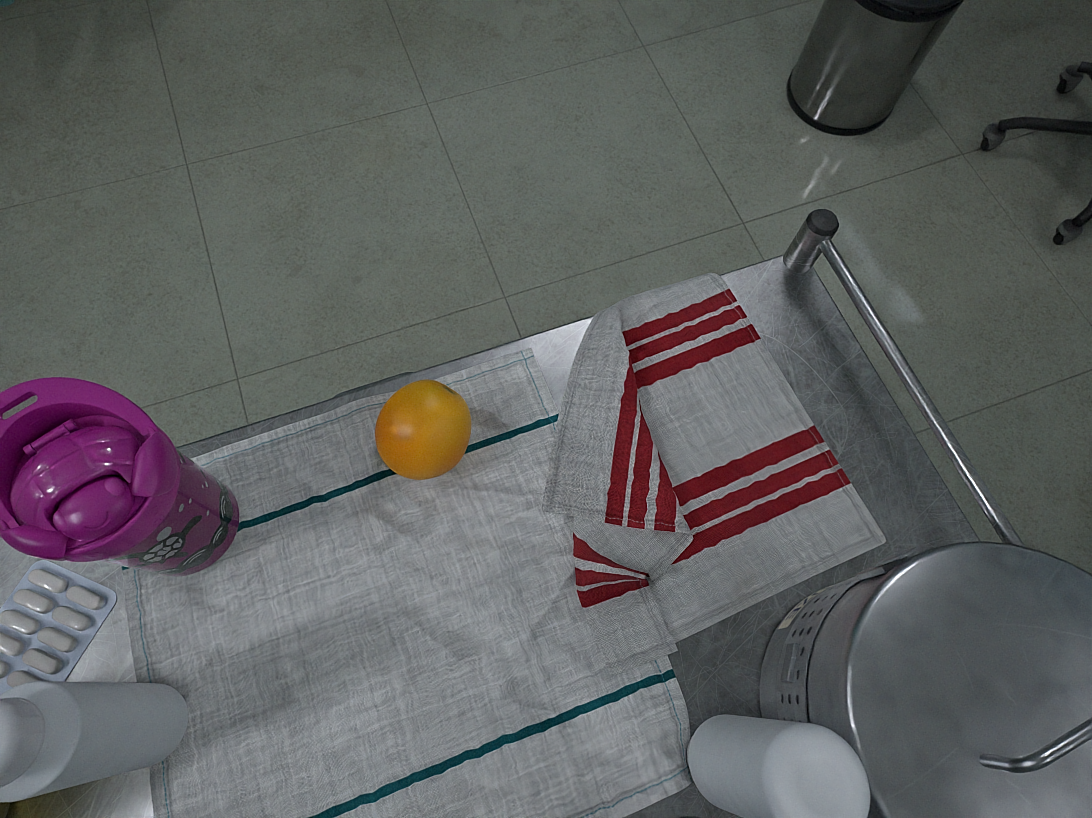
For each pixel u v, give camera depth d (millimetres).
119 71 1758
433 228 1605
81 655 447
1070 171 1699
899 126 1743
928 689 316
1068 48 1848
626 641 453
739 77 1796
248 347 1482
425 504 484
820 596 423
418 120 1724
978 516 1376
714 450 506
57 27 1807
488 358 531
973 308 1552
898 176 1685
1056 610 331
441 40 1824
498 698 441
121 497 347
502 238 1599
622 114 1743
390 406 450
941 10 1434
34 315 1499
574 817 417
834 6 1521
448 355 1484
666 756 418
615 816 416
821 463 503
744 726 348
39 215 1594
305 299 1528
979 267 1592
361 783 422
